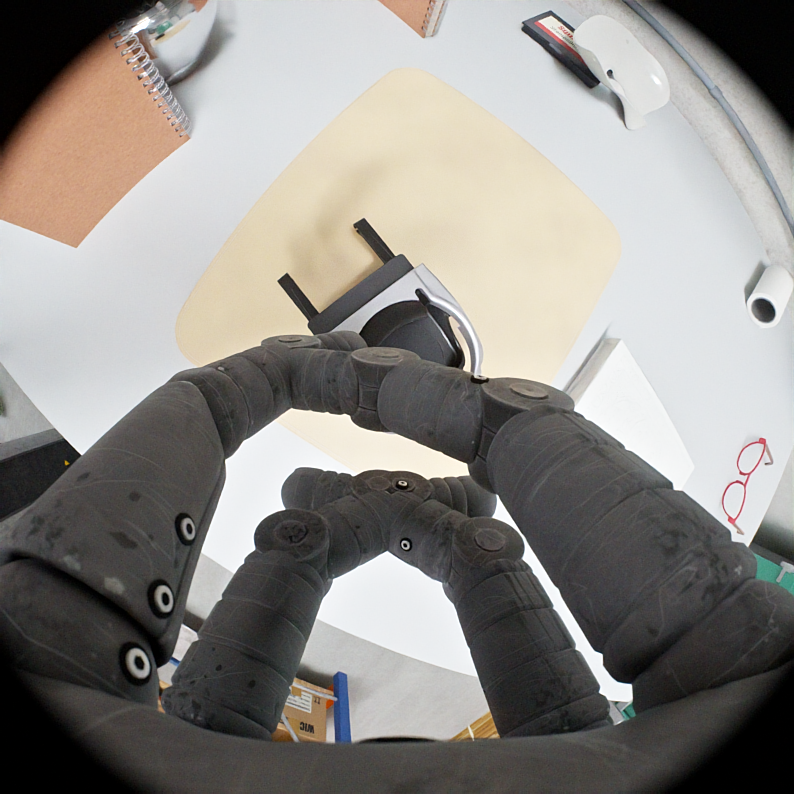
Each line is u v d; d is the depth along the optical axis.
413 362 0.070
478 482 0.060
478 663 0.050
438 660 0.298
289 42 0.192
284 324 0.230
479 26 0.215
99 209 0.179
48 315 0.191
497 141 0.236
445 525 0.076
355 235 0.230
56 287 0.189
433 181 0.233
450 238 0.242
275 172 0.214
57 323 0.194
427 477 0.263
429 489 0.090
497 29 0.218
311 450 0.248
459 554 0.068
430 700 1.371
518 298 0.257
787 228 0.265
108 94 0.102
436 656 0.297
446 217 0.239
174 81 0.173
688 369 0.306
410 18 0.195
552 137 0.245
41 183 0.112
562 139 0.247
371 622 0.277
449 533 0.074
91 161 0.136
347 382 0.073
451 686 1.375
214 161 0.203
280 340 0.083
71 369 0.203
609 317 0.277
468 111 0.228
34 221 0.129
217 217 0.212
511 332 0.259
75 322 0.198
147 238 0.203
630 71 0.228
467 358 0.256
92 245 0.192
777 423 0.377
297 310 0.230
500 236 0.248
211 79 0.187
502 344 0.259
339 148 0.217
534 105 0.238
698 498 0.341
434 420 0.062
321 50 0.199
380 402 0.069
